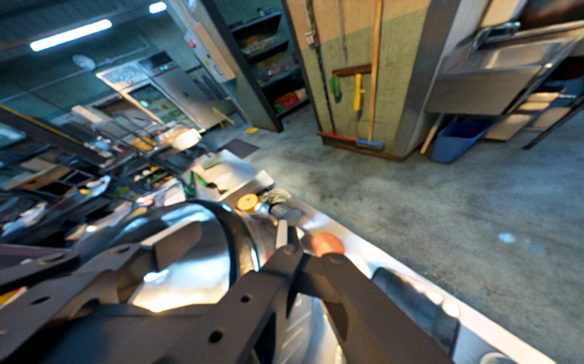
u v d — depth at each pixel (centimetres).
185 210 26.6
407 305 30.1
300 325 23.8
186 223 9.6
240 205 51.9
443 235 96.3
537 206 91.8
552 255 76.5
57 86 298.8
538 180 101.0
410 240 100.0
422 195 118.3
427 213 108.2
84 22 228.1
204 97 387.9
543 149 114.0
